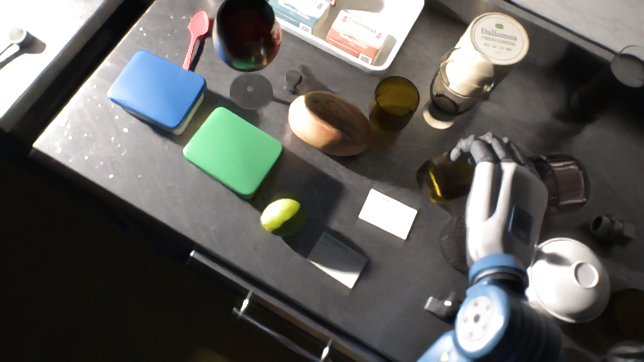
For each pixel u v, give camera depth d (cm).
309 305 80.4
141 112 84.0
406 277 83.2
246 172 81.7
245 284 85.2
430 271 83.8
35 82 88.5
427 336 80.1
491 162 64.1
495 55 85.7
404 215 86.7
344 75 95.8
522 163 66.8
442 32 101.1
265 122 91.1
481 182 62.8
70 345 154.4
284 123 91.3
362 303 81.1
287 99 93.0
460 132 93.4
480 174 63.4
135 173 85.8
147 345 156.1
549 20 100.0
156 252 165.1
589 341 81.8
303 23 94.5
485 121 94.6
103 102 90.0
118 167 86.0
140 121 89.3
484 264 58.0
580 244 77.4
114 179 85.2
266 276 81.4
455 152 72.8
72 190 149.0
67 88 160.0
